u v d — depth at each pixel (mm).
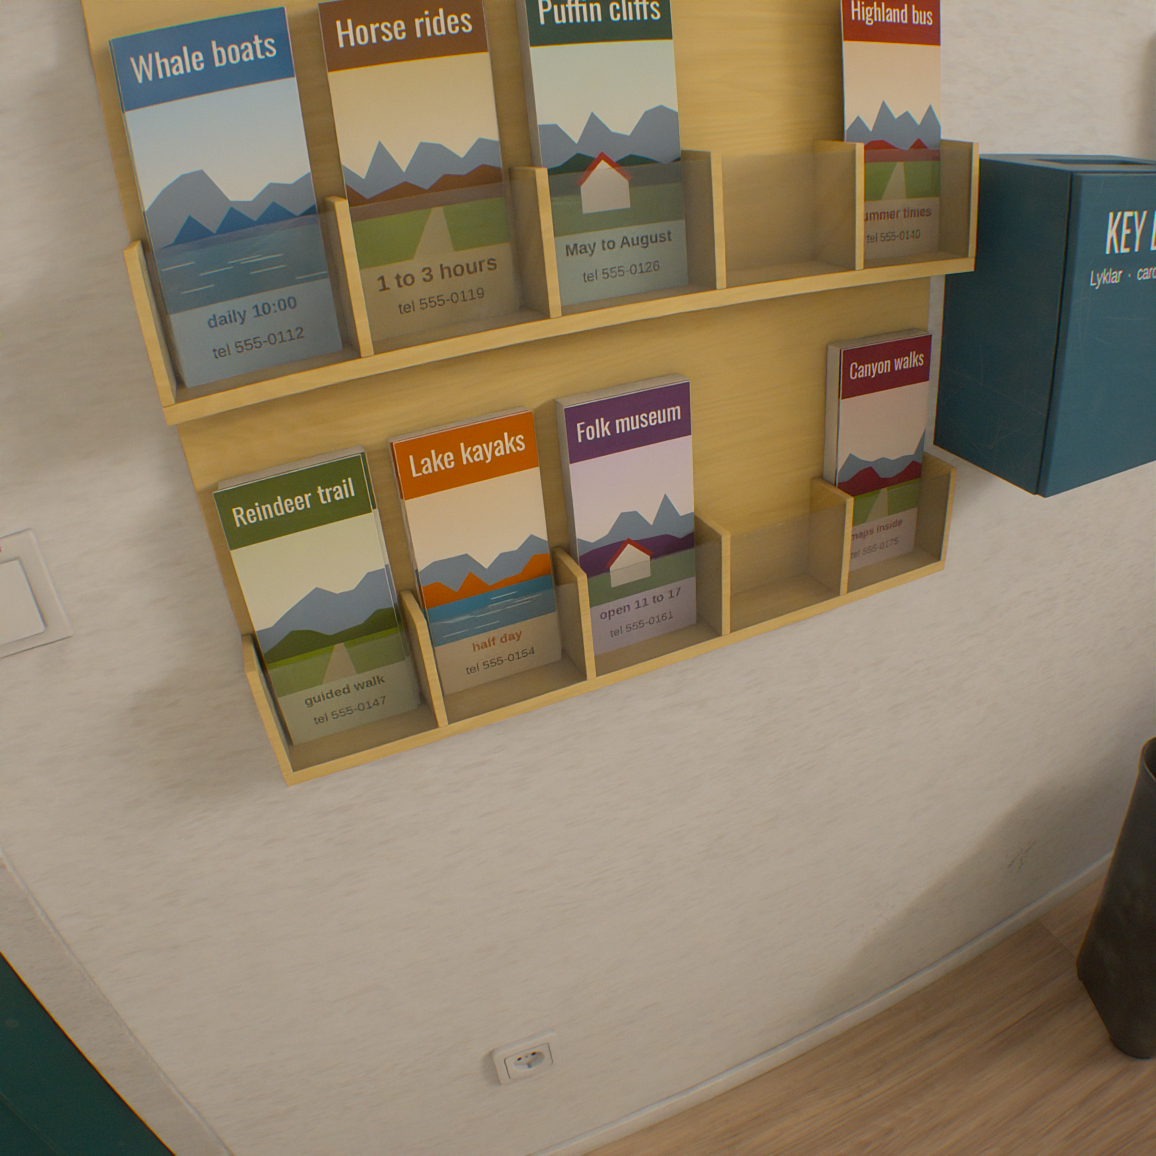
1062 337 606
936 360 745
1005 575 925
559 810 818
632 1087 1143
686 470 656
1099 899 1231
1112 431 672
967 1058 1224
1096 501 938
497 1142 1089
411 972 850
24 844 618
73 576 546
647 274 572
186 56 409
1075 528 943
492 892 837
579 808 827
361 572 598
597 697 770
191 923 716
